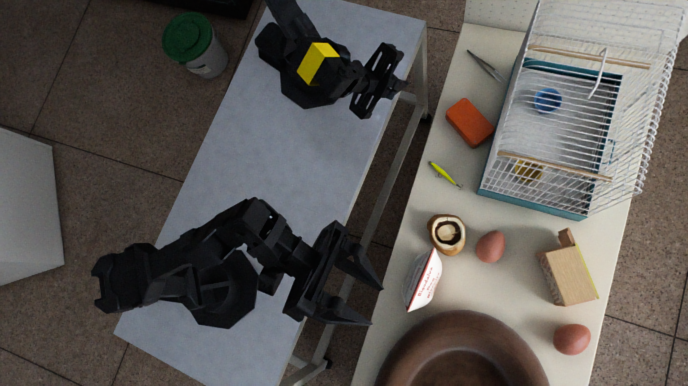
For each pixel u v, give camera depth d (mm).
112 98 2245
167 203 2047
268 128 1224
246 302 1119
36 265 1971
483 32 1126
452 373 927
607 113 995
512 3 1019
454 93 1107
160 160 2106
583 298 872
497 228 1016
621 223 965
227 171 1221
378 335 1019
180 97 2160
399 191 1834
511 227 1010
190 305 979
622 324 1564
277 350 1086
